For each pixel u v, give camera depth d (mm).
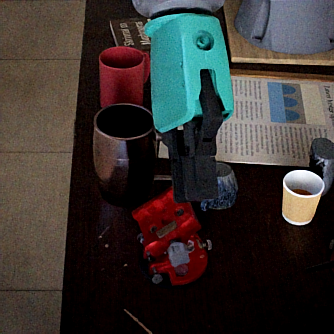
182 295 941
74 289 939
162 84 697
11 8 3221
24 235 2024
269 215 1084
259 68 1451
